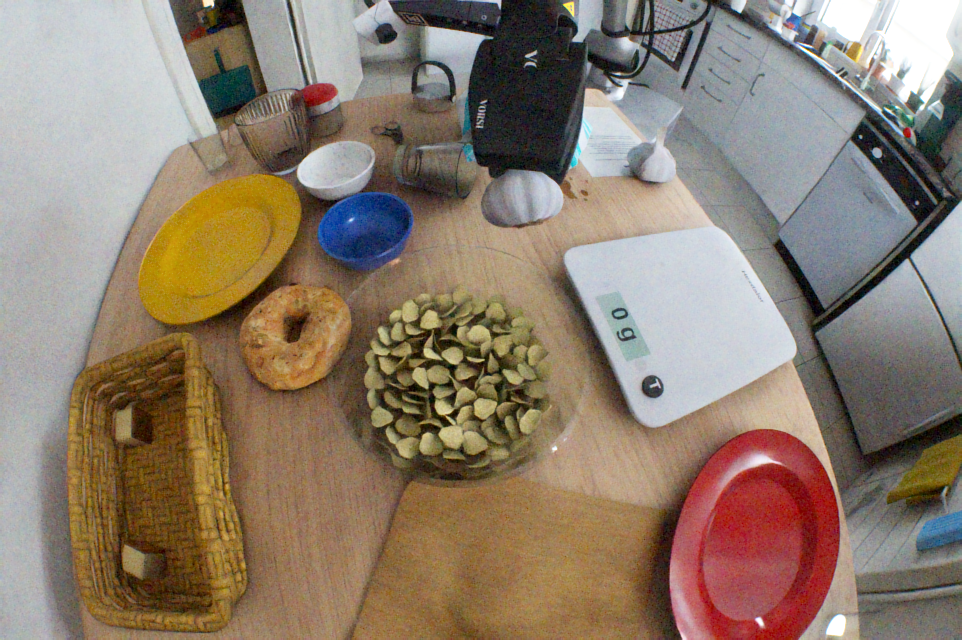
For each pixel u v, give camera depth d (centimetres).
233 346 26.7
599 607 17.8
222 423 22.8
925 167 49.5
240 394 24.7
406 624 17.5
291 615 17.1
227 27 99.6
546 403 23.1
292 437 23.5
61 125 19.1
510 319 26.4
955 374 45.6
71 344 23.4
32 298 17.9
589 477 23.1
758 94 119.9
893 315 73.6
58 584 11.8
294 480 21.9
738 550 19.3
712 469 21.5
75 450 15.2
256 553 19.0
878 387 81.3
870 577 28.1
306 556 19.4
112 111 27.8
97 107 24.6
